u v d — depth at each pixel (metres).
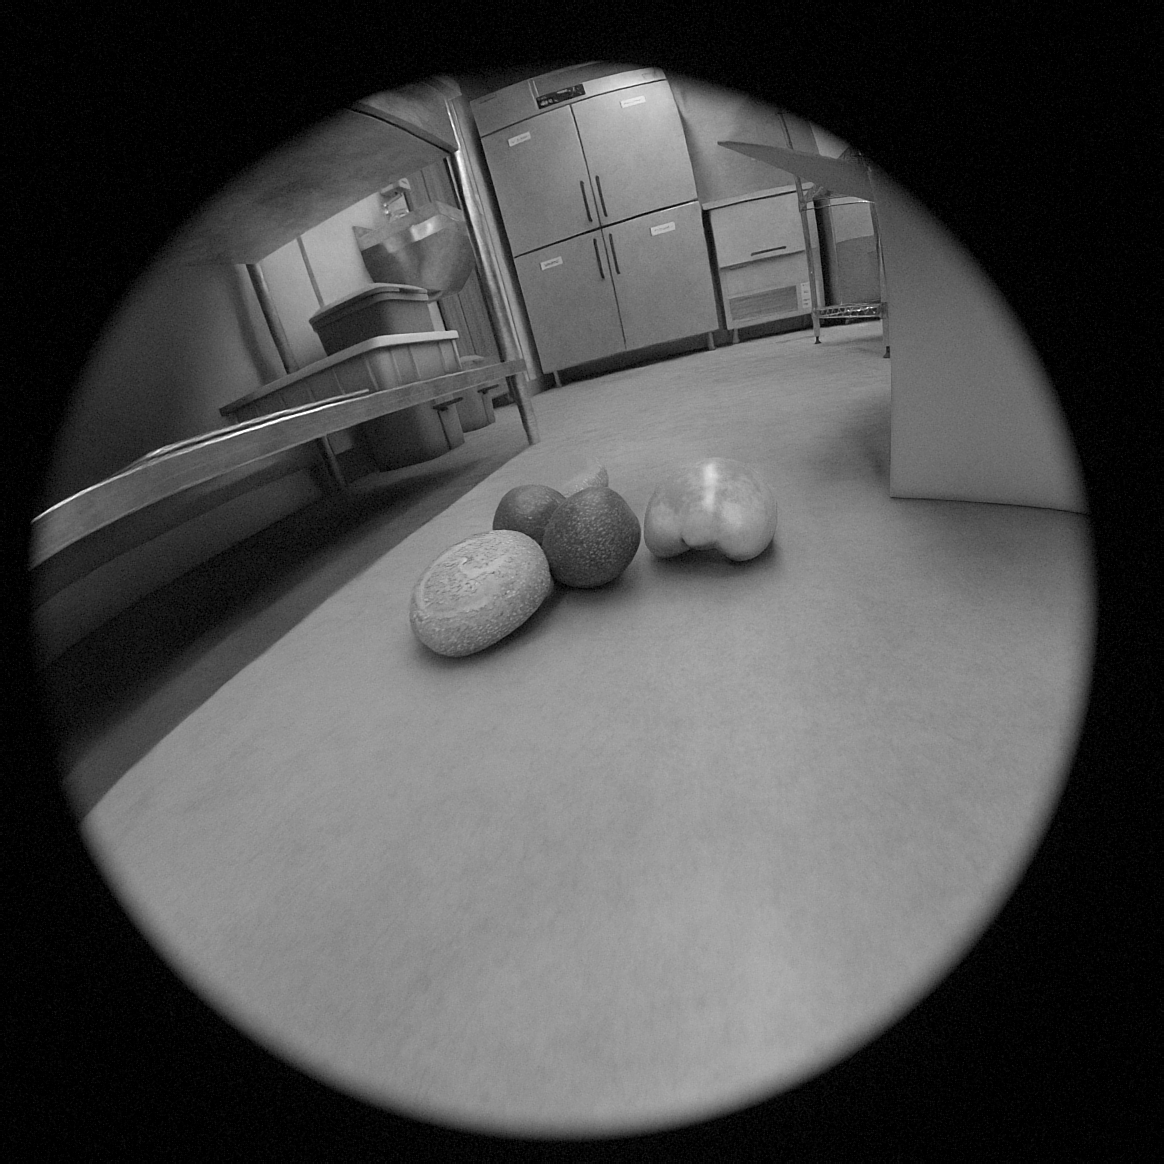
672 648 0.286
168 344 0.943
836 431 0.611
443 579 0.333
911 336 0.318
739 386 1.189
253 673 0.412
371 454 1.495
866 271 1.424
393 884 0.190
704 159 2.858
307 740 0.298
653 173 2.419
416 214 1.486
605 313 2.893
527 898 0.171
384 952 0.163
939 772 0.167
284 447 0.457
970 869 0.132
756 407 0.884
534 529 0.402
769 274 2.696
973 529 0.310
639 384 1.912
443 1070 0.123
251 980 0.158
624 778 0.210
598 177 2.478
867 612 0.265
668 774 0.206
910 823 0.154
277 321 1.175
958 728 0.181
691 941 0.143
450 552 0.363
